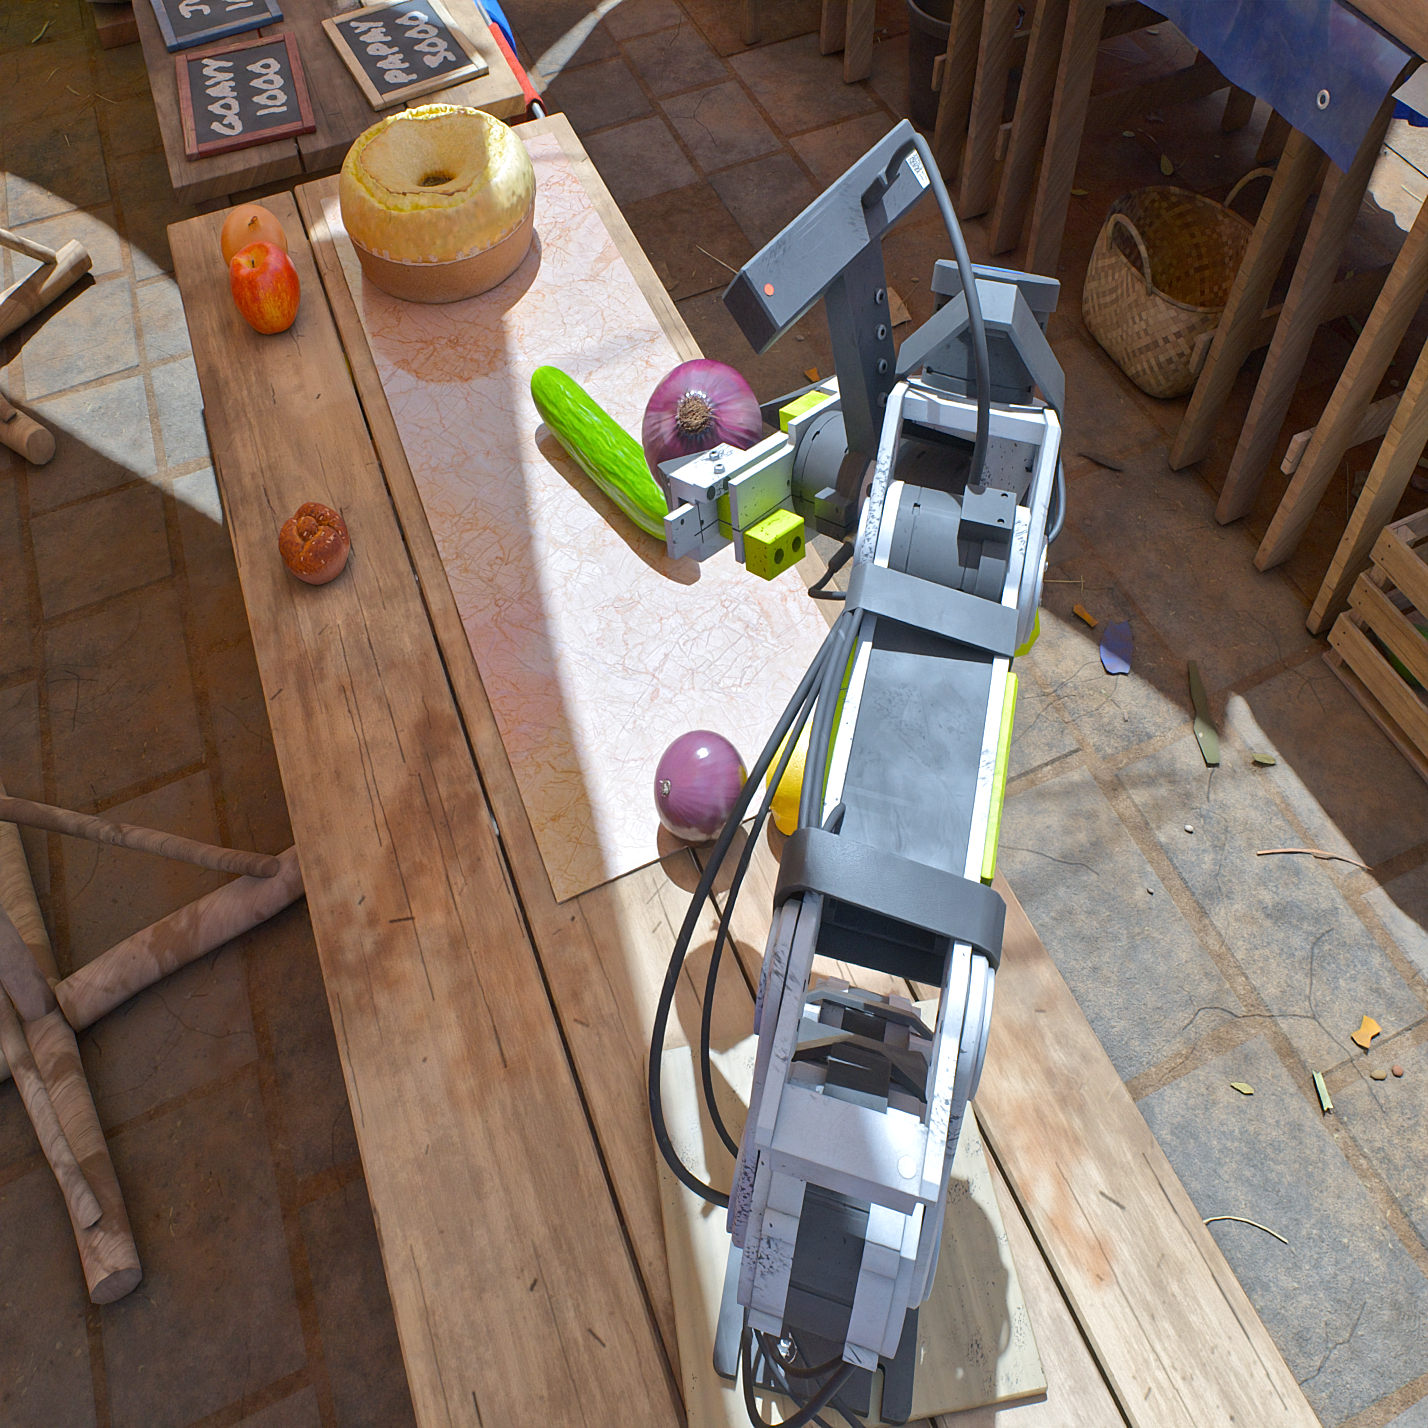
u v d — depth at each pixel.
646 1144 0.844
